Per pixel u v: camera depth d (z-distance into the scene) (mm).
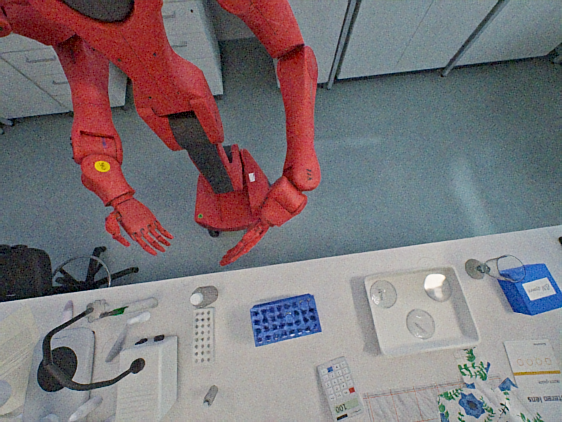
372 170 1830
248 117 2004
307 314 623
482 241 751
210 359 630
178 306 699
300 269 730
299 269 730
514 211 1710
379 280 713
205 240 1668
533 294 650
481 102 2027
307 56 518
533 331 667
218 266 1609
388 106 2024
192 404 622
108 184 502
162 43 415
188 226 1702
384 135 1931
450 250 743
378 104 2032
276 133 1949
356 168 1837
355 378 636
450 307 686
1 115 1880
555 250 739
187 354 659
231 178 1057
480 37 1788
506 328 671
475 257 735
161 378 557
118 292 714
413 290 702
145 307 644
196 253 1639
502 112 1991
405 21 1585
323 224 1695
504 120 1964
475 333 638
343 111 2013
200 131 694
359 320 682
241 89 2103
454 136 1920
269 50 499
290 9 444
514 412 596
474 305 691
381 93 2070
